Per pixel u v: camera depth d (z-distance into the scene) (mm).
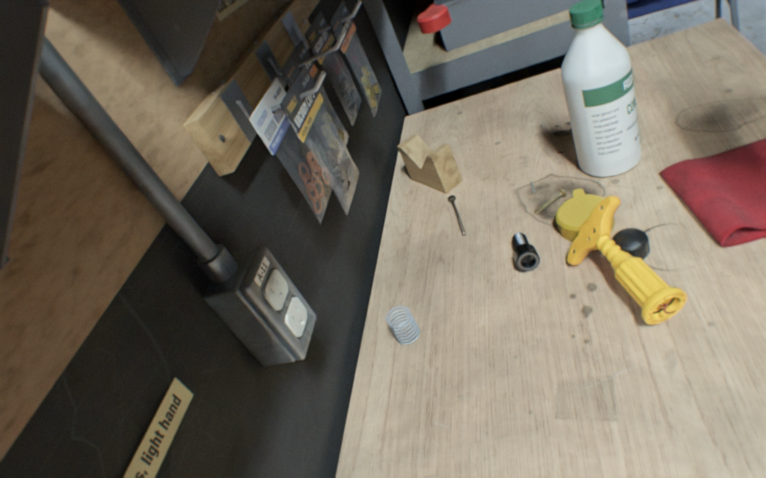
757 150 660
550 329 588
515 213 763
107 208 376
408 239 817
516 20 1095
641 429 470
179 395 398
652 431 465
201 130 472
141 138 422
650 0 2149
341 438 616
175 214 414
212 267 441
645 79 894
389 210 899
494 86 1462
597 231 599
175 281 423
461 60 1107
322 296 650
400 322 670
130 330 371
